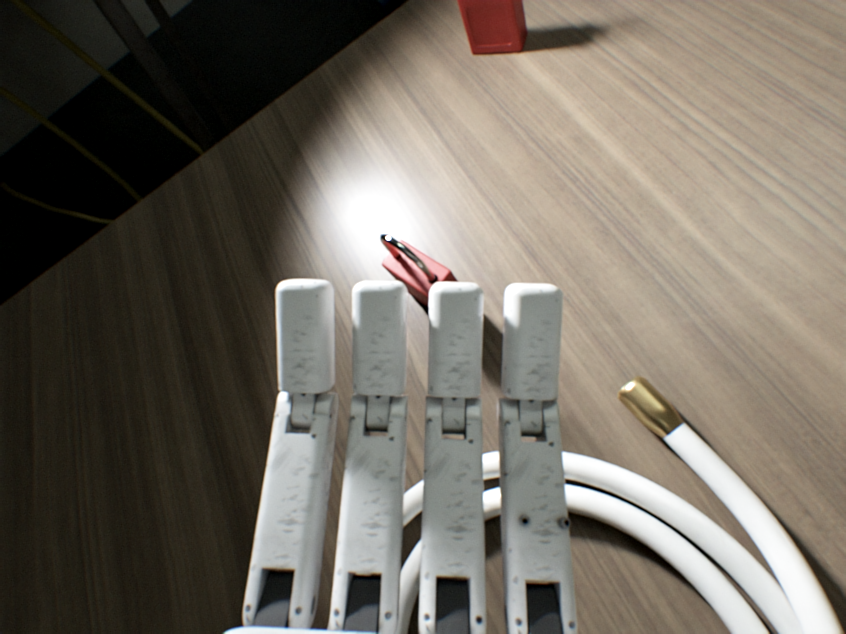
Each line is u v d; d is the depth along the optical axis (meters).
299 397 0.118
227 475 0.293
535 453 0.109
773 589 0.173
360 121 0.367
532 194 0.286
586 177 0.277
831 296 0.210
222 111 1.036
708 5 0.289
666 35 0.293
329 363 0.117
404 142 0.342
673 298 0.235
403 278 0.242
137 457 0.325
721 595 0.178
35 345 0.417
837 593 0.175
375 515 0.105
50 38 1.025
